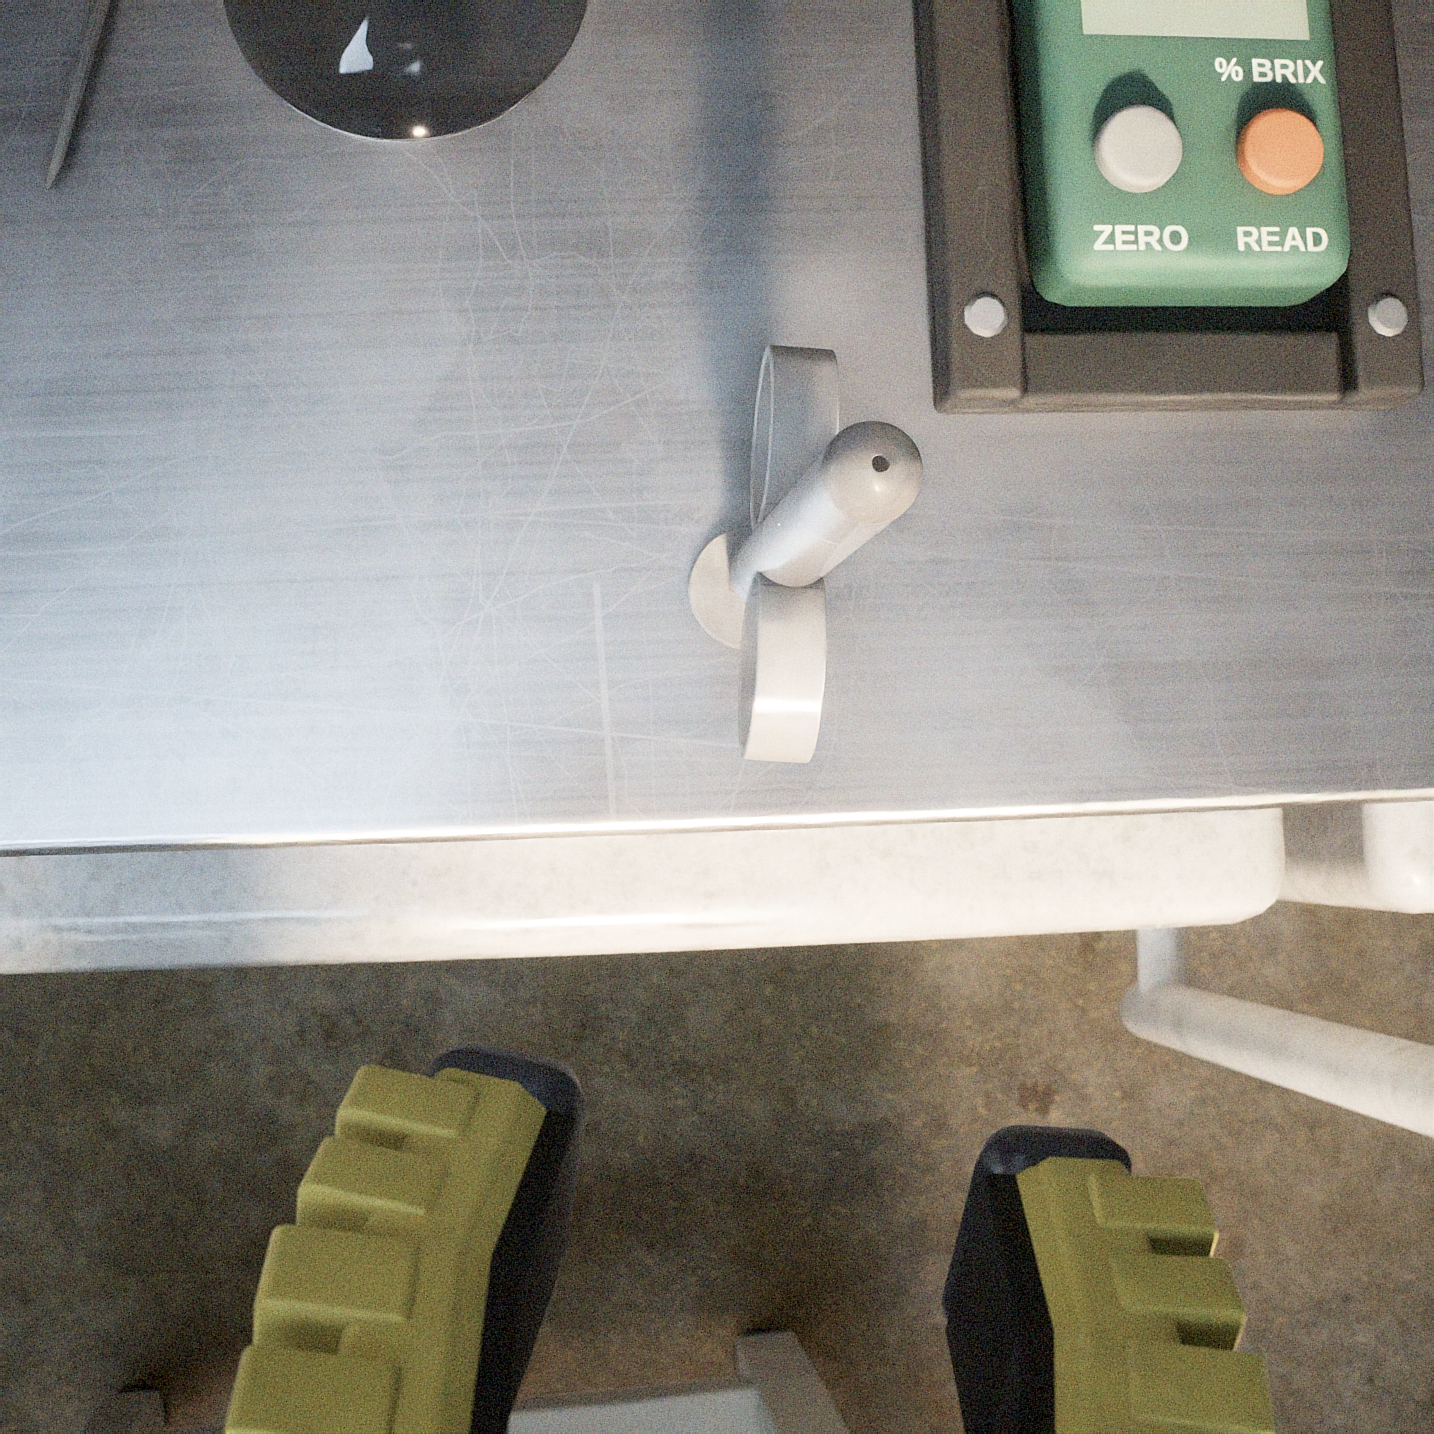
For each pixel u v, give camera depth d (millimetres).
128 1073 1307
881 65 449
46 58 434
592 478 441
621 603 440
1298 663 452
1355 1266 1367
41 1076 1303
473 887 489
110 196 434
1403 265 436
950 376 428
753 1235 1336
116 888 483
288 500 435
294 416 436
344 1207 189
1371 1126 1371
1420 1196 1372
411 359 438
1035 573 447
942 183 429
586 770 438
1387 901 517
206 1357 1305
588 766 439
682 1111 1335
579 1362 1324
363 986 1321
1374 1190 1370
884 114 448
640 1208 1330
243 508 435
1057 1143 208
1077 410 445
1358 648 453
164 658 432
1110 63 416
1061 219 417
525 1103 205
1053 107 417
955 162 429
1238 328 440
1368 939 1375
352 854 487
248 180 437
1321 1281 1365
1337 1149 1368
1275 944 1369
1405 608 454
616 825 439
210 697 433
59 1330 1298
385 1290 179
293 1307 177
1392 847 511
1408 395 436
